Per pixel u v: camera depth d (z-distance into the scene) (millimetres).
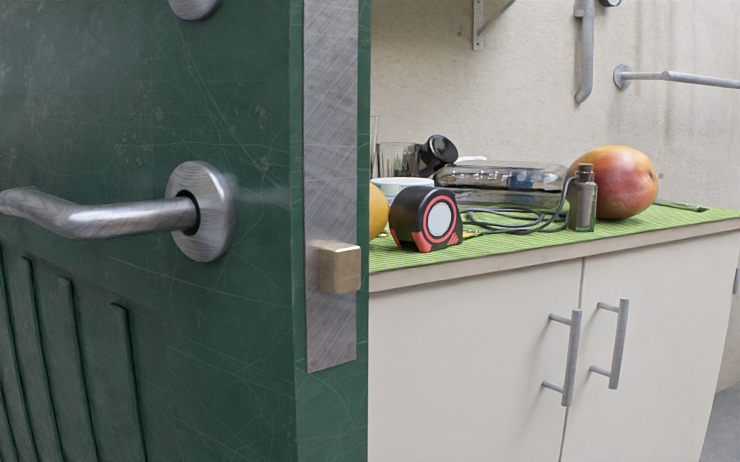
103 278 406
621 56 1593
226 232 291
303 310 278
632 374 952
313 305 280
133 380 442
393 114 1275
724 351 2184
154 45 320
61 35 405
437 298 718
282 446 297
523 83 1434
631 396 964
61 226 271
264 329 291
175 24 304
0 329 690
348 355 299
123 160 361
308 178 267
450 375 752
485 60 1366
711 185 1921
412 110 1295
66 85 407
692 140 1822
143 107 337
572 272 828
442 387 750
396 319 695
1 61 503
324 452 301
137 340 431
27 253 570
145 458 457
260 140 271
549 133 1506
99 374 492
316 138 266
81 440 559
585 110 1557
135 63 337
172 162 323
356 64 272
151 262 356
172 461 430
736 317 2180
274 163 267
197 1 279
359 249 277
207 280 317
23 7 454
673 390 1030
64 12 398
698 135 1835
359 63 274
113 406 485
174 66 309
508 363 800
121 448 492
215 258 303
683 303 988
